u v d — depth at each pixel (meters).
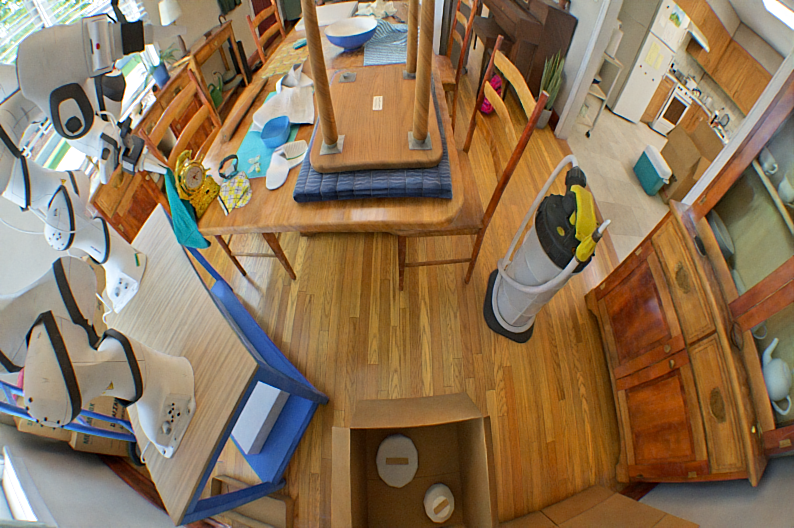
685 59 2.011
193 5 1.406
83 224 0.300
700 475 0.358
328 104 0.500
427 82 0.478
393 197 0.595
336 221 0.560
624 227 1.611
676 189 1.654
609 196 1.766
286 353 1.137
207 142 0.901
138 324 0.472
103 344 0.222
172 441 0.355
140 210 1.016
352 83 0.753
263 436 0.795
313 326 1.209
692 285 0.542
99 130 0.254
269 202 0.584
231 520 0.733
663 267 0.708
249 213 0.568
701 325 0.486
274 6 1.286
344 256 1.398
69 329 0.138
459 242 1.464
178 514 0.289
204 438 0.384
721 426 0.324
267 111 0.710
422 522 0.826
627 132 2.453
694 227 0.583
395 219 0.566
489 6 2.131
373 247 1.430
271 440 0.825
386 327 1.226
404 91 0.728
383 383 1.104
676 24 1.347
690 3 1.248
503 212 1.585
